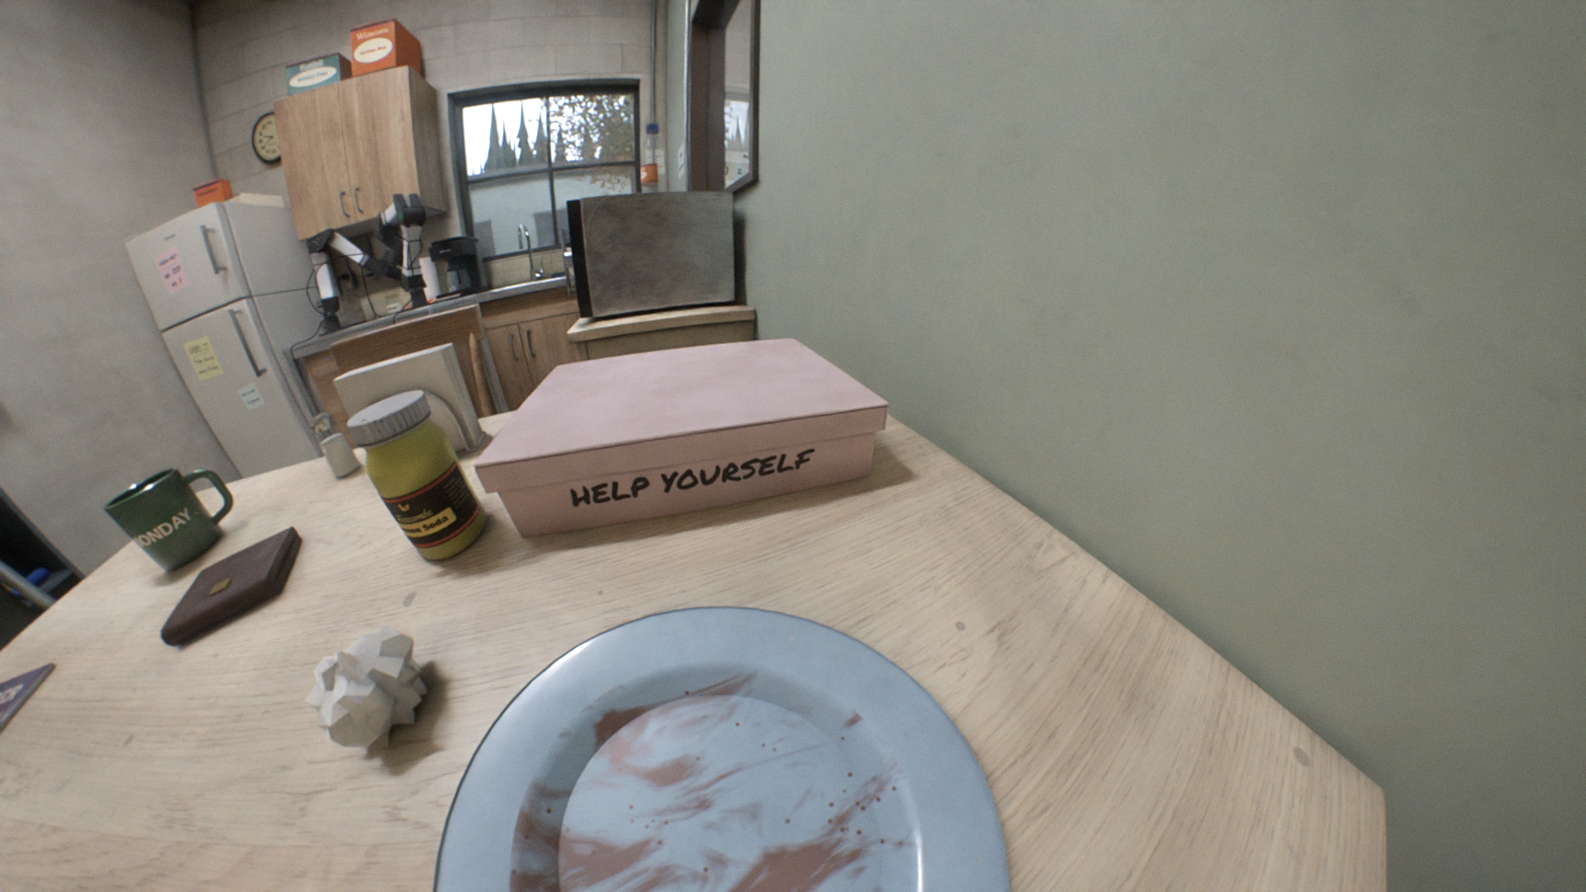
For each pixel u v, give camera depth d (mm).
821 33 324
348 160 728
